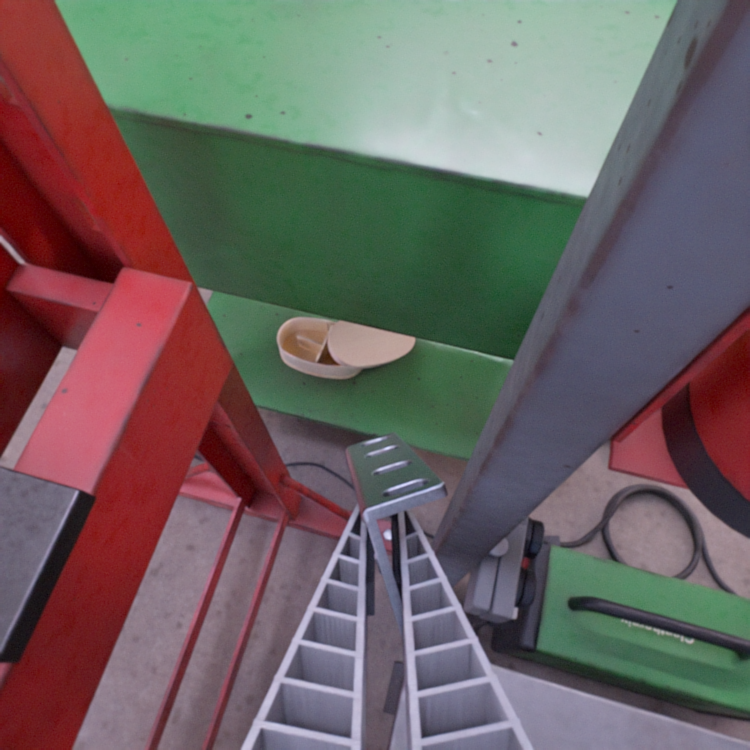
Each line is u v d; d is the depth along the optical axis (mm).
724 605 934
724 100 124
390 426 1164
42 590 311
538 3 572
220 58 547
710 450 251
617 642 914
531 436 307
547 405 270
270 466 926
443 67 536
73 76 322
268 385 1207
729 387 233
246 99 523
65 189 437
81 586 358
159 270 459
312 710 114
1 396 470
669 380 225
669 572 1213
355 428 1163
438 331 720
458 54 543
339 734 115
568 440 299
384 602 1199
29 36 288
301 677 126
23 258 459
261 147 522
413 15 568
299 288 719
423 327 721
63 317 464
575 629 923
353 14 570
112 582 396
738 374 227
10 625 295
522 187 476
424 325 716
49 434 362
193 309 418
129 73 541
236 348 1245
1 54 275
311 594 1208
